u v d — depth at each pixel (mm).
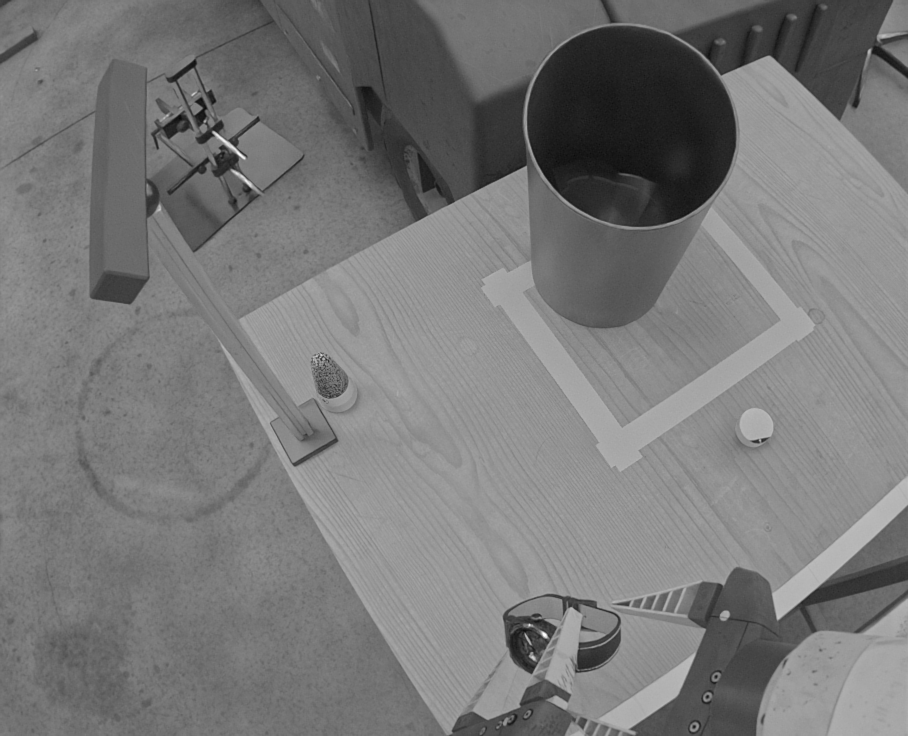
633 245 637
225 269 2007
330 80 1843
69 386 1893
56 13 2582
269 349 901
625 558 786
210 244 2043
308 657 1603
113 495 1768
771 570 769
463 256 939
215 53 2365
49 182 2189
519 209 963
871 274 908
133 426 1839
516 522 808
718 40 1148
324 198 2082
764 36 1218
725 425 838
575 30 1060
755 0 1129
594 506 811
